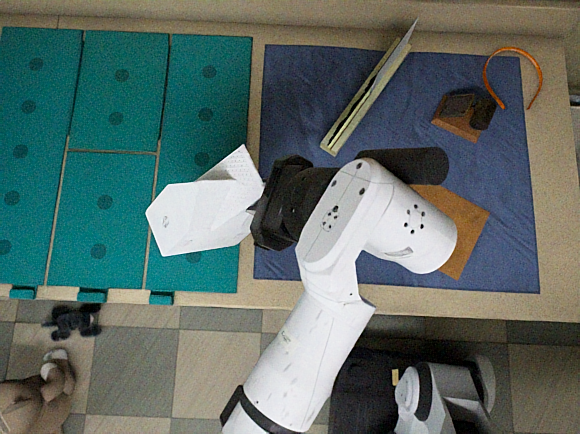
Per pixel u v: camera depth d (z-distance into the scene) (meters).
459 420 1.145
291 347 0.429
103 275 0.951
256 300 0.947
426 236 0.435
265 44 1.082
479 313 0.946
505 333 1.826
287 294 0.951
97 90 1.045
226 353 1.798
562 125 1.042
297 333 0.430
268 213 0.582
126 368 1.782
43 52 1.066
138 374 1.778
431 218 0.438
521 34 1.090
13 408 1.400
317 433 1.736
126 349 1.798
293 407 0.421
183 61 1.064
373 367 1.608
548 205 0.999
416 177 0.436
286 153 1.020
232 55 1.069
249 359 1.794
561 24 1.050
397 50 0.990
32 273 0.950
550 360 1.804
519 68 1.073
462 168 1.016
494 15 1.031
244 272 0.960
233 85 1.051
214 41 1.077
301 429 0.430
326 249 0.407
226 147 1.017
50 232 0.970
